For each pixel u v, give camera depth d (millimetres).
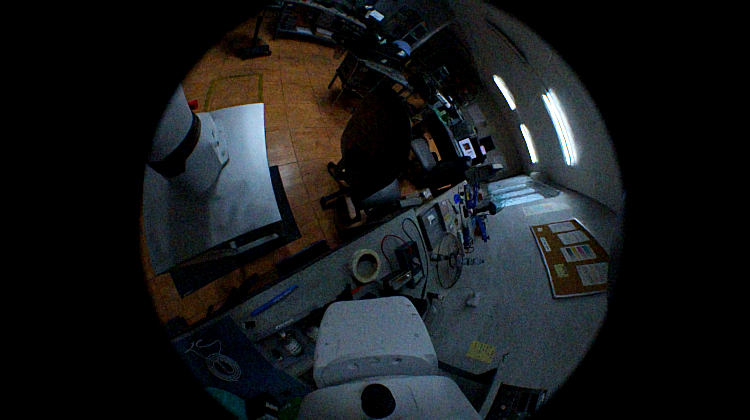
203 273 395
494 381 138
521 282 595
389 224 494
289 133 939
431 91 1461
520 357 226
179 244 83
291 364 176
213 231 150
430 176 1520
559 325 190
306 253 960
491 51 1016
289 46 756
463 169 1230
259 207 229
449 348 490
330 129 1232
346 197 1277
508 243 1045
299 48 878
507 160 4405
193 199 116
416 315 106
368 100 424
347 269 364
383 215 1394
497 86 2233
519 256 807
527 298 467
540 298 398
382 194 979
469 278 944
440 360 443
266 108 761
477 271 967
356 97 1531
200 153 89
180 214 90
